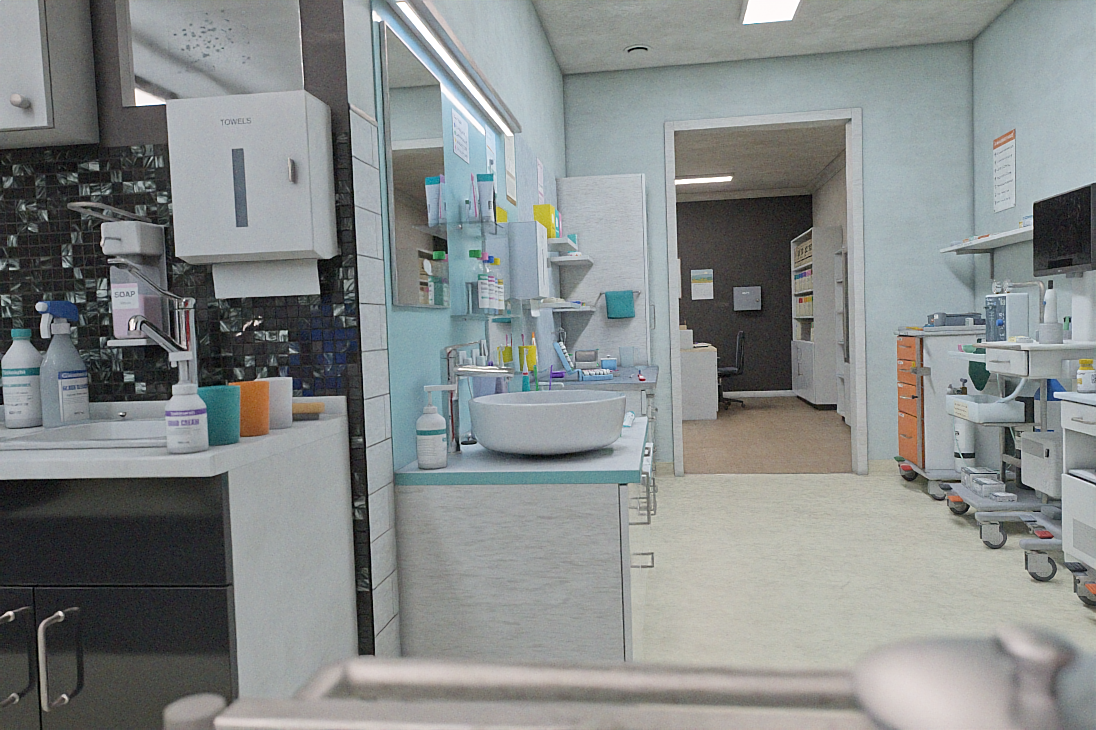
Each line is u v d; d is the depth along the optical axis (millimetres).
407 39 2104
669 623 2887
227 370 1768
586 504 1842
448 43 2242
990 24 4926
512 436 1950
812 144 8133
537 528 1861
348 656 1701
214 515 1245
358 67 1768
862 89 5306
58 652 1292
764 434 7470
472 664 426
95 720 1289
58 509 1280
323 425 1609
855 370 5400
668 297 5542
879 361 5376
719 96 5430
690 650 2646
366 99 1810
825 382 9172
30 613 1295
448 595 1898
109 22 1768
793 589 3202
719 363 11068
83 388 1721
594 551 1845
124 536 1267
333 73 1706
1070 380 4070
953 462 4699
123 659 1277
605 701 412
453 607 1897
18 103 1614
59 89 1674
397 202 1939
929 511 4379
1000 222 4846
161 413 1776
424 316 2176
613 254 4988
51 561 1286
